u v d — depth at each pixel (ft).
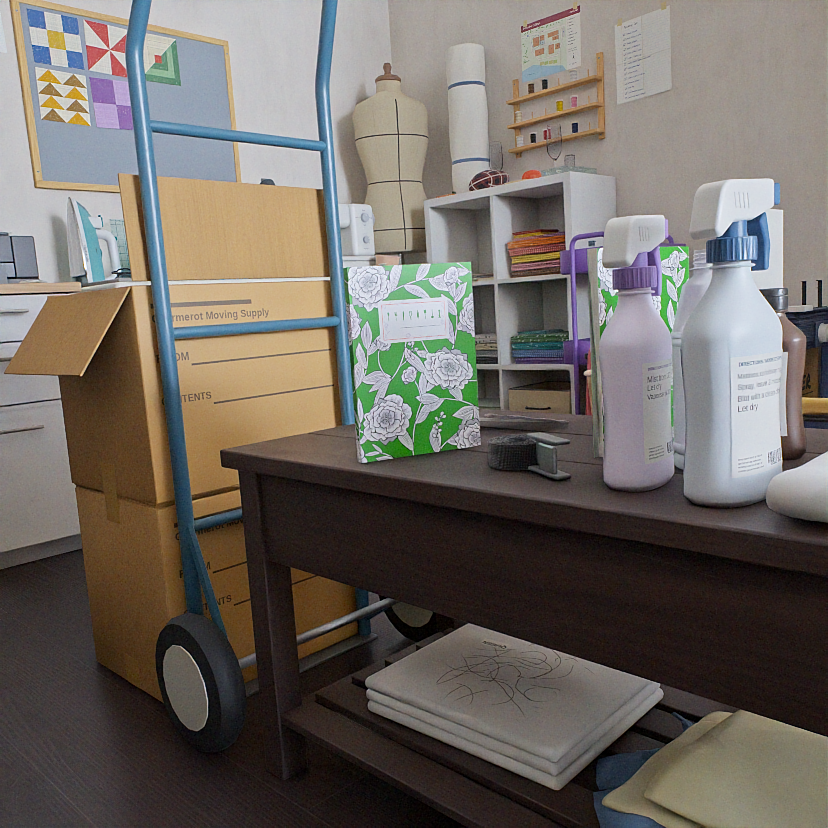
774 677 1.862
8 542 6.730
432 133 11.922
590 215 9.486
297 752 3.519
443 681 3.331
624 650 2.146
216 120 10.178
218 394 4.191
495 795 2.786
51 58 8.734
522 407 10.189
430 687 3.286
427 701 3.178
